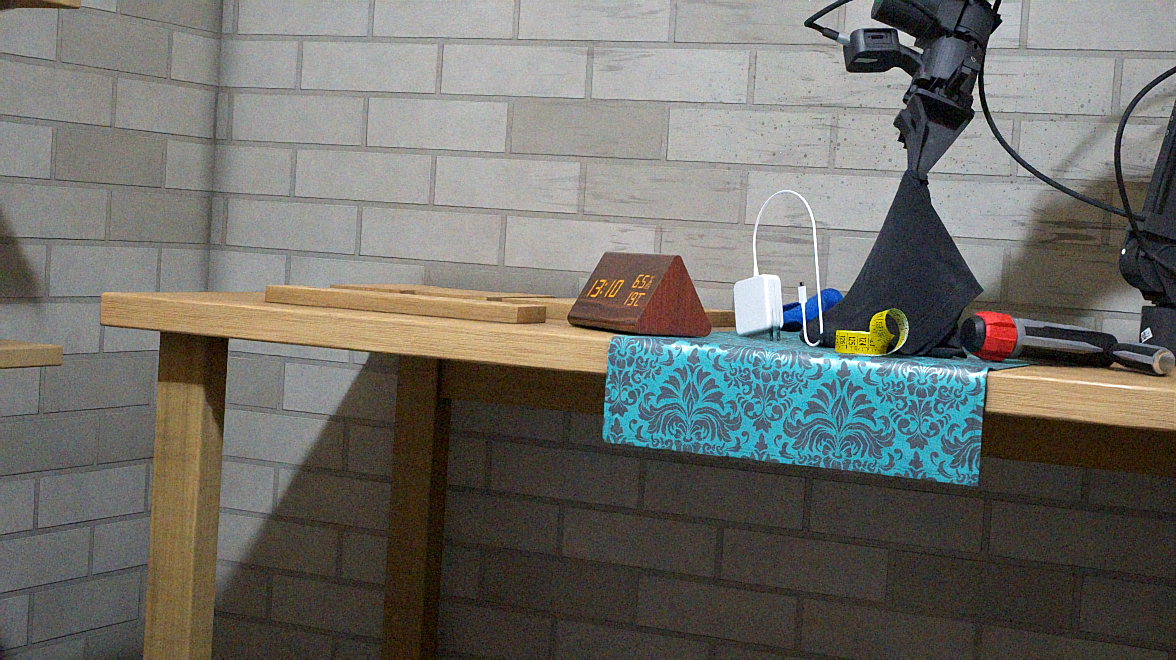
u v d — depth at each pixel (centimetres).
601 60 254.1
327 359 273.1
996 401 167.7
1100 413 164.0
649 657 252.9
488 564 262.8
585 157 255.3
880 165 238.3
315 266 273.6
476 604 263.7
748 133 245.6
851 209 240.0
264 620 278.5
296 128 274.5
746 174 245.8
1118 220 226.2
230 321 201.7
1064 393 165.2
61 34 249.5
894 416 171.0
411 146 266.6
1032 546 231.3
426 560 255.0
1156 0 223.9
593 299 198.2
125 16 260.4
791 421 175.0
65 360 255.2
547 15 257.3
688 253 249.4
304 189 274.1
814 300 219.6
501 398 250.6
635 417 181.7
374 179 269.2
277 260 276.3
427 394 254.2
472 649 264.1
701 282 248.7
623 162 253.0
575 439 256.8
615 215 253.7
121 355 265.4
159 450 210.9
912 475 170.5
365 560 271.1
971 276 187.5
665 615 251.8
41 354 206.7
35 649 254.5
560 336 185.5
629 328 188.8
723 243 247.3
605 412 183.0
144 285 268.6
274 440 277.2
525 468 260.1
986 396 168.1
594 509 255.8
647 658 253.0
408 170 266.9
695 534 249.8
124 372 266.2
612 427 182.7
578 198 255.9
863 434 172.3
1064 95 228.6
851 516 240.8
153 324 206.0
